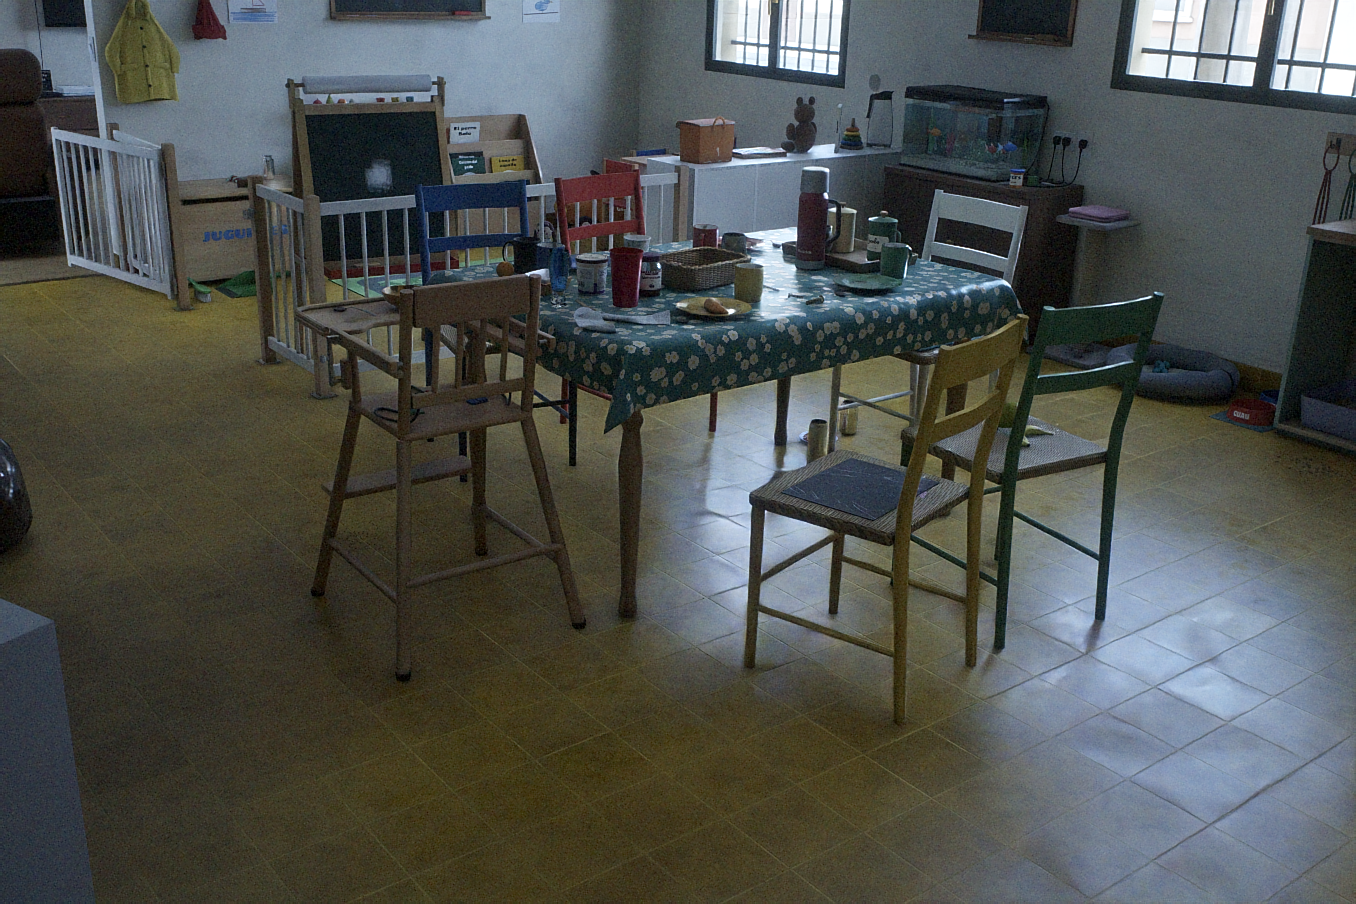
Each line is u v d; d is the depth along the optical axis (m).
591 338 3.298
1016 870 2.611
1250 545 4.134
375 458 4.600
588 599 3.647
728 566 3.873
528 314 3.225
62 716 1.686
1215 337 5.777
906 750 2.997
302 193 5.377
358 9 7.332
